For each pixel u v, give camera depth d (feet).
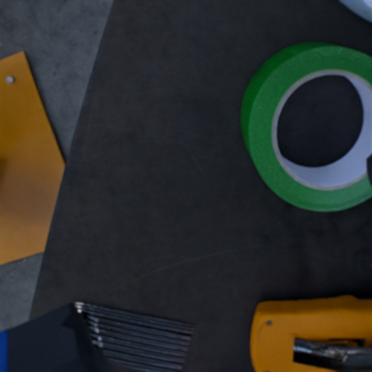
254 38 1.310
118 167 1.395
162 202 1.425
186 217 1.439
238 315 1.531
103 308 1.502
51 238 1.445
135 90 1.339
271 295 1.515
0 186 4.288
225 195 1.425
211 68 1.329
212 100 1.352
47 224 4.394
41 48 4.027
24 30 3.980
